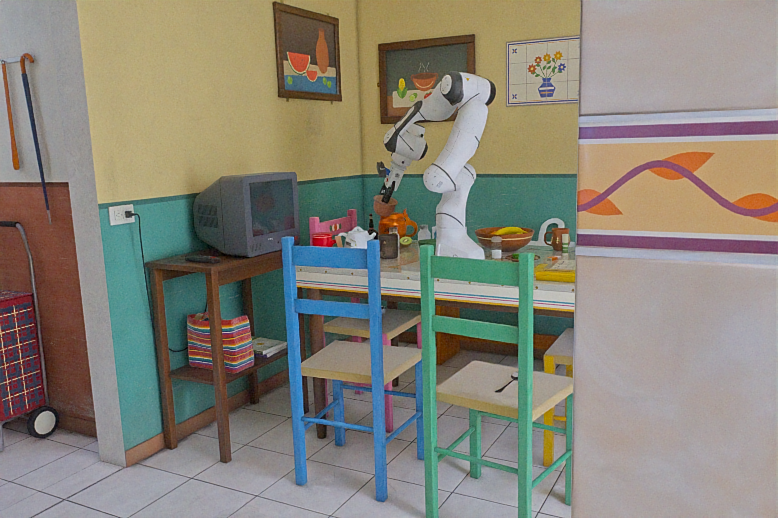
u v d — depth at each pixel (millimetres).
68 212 2830
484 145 3821
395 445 2835
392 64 3982
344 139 4005
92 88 2470
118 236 2609
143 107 2680
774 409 386
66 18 2429
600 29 394
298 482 2522
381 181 4164
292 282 2385
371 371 2313
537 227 3761
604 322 422
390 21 3955
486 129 3799
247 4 3185
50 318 3008
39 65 2758
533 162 3709
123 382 2671
